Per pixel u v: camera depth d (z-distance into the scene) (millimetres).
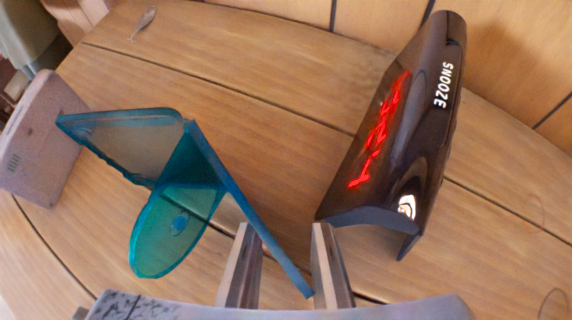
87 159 265
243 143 260
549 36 153
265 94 282
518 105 245
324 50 303
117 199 245
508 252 197
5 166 165
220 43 318
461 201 224
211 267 217
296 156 252
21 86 1552
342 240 220
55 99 211
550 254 187
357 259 213
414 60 181
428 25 187
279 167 249
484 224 212
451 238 211
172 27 341
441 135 134
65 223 236
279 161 251
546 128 236
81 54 345
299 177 244
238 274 84
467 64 252
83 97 304
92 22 563
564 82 174
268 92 283
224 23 334
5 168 166
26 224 235
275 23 327
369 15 272
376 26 281
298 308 200
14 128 170
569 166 224
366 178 151
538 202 213
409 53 208
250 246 100
